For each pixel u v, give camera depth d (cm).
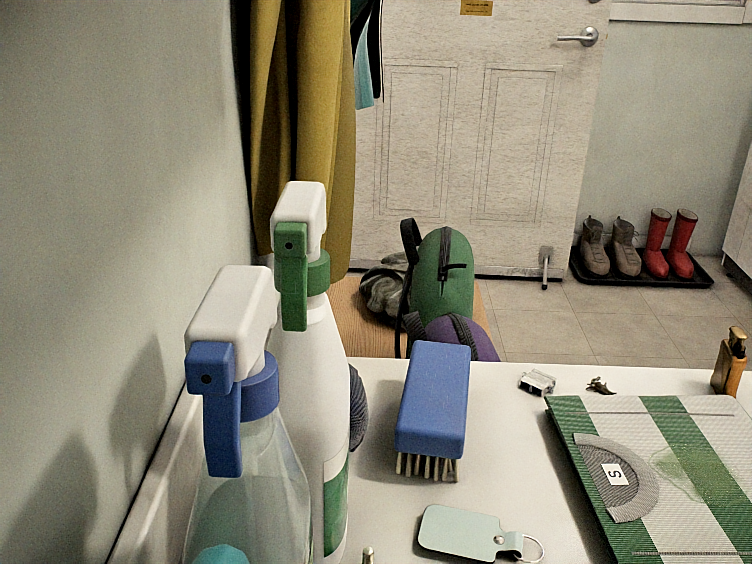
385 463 60.1
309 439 43.6
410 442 56.6
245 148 78.9
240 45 74.2
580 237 320.8
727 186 310.3
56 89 32.6
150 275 47.1
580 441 60.1
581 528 54.3
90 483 38.2
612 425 62.3
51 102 32.1
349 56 81.1
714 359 246.2
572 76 258.4
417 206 283.2
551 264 291.7
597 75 257.8
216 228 66.1
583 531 54.0
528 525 54.4
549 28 251.6
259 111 74.4
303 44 73.4
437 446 56.3
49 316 32.7
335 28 73.7
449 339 93.4
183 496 50.5
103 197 38.6
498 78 259.8
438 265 116.9
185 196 55.0
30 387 31.1
